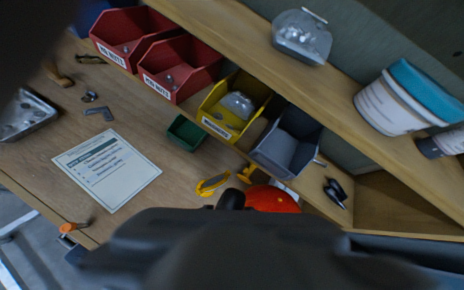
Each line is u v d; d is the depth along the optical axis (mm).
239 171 482
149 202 357
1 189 497
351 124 165
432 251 936
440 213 218
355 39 219
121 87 486
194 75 286
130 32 342
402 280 50
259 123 374
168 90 274
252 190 338
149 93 512
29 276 716
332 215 315
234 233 63
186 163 435
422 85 131
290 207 299
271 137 358
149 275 53
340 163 403
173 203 373
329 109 165
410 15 178
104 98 447
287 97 174
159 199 367
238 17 209
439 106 129
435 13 167
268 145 342
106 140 389
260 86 342
